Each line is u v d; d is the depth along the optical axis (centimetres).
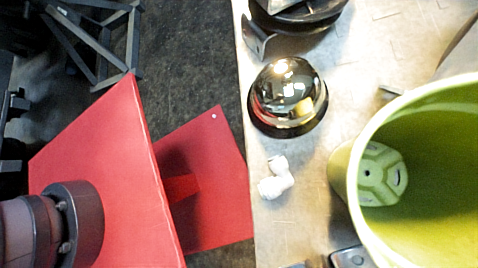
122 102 30.9
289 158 14.4
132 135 28.5
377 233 7.6
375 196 11.5
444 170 8.6
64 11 75.8
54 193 28.2
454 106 6.1
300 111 10.9
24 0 65.6
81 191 28.2
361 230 5.3
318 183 13.2
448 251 6.7
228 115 72.0
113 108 31.8
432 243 7.3
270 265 13.8
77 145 35.2
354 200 5.5
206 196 69.5
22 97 175.0
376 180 11.4
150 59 97.4
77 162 34.3
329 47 14.3
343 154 9.1
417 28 12.0
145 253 24.0
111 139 30.7
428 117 7.1
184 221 72.0
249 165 15.7
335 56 14.0
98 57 110.7
